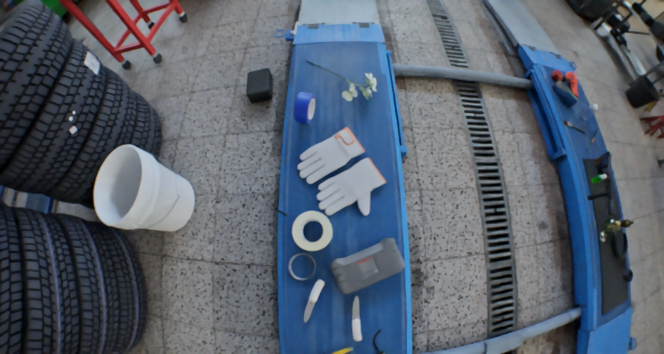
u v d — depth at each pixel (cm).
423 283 86.6
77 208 92.1
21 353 21.5
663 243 84.7
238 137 104.7
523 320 79.8
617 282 68.7
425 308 83.6
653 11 181.6
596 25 160.1
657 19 188.1
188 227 91.9
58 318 34.0
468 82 123.6
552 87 101.2
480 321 81.0
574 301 80.2
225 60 120.0
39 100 34.6
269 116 107.9
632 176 101.1
